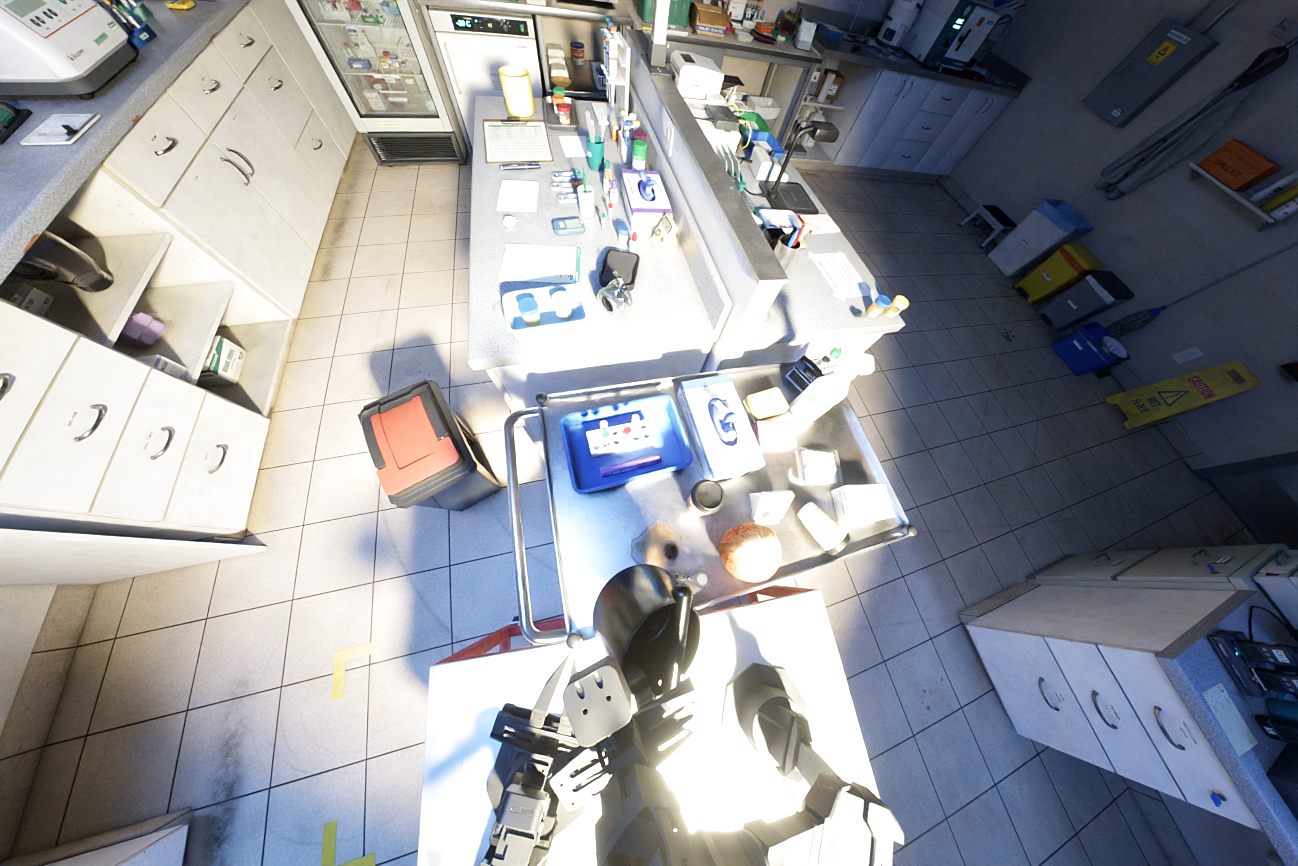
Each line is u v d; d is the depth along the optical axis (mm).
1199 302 2123
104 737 908
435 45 1766
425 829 547
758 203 1145
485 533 1362
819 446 797
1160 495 2096
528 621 555
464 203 2197
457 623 1212
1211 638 843
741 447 686
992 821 1189
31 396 681
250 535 1210
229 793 912
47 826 810
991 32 2776
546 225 923
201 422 1039
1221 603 959
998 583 1628
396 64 1867
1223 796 757
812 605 825
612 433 709
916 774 1224
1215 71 1876
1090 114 2428
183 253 1117
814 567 655
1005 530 1771
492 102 1181
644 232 967
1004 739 1321
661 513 670
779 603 815
